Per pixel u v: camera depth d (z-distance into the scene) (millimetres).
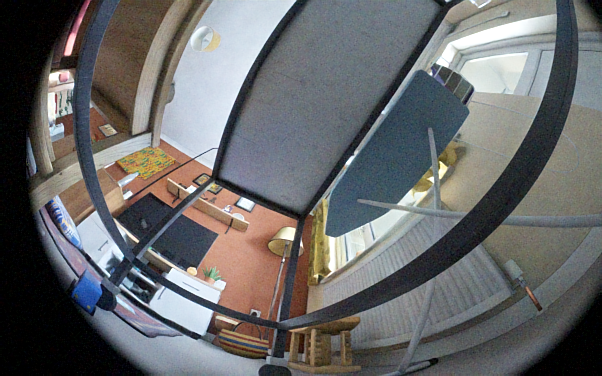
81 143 58
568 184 237
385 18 411
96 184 92
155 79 221
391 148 772
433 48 1803
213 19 1535
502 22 689
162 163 1733
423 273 111
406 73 468
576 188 199
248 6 1518
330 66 482
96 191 92
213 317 723
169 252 879
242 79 1972
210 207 1643
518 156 86
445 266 107
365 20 417
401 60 472
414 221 814
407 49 455
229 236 1624
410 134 746
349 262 1178
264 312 1020
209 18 1516
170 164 1889
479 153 733
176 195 1527
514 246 350
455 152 827
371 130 2302
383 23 419
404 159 796
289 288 373
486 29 897
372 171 818
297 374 198
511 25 611
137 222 846
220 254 1358
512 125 577
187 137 2261
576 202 183
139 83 184
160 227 304
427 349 283
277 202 681
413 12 394
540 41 473
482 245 480
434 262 109
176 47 210
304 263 1822
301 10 398
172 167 1897
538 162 69
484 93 828
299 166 616
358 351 494
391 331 436
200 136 2266
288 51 457
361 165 804
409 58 457
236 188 641
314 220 2366
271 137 570
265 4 1532
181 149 2297
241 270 1331
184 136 2251
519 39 655
